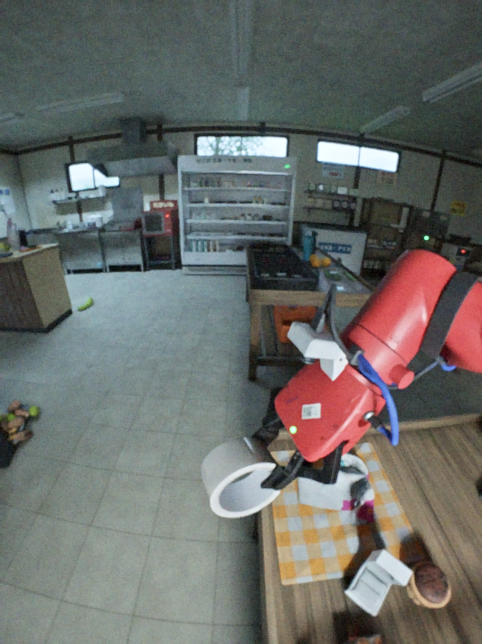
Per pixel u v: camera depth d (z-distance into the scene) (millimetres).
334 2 1011
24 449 1142
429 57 1347
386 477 482
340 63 1674
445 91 1709
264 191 4055
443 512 392
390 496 440
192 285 3700
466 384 1722
